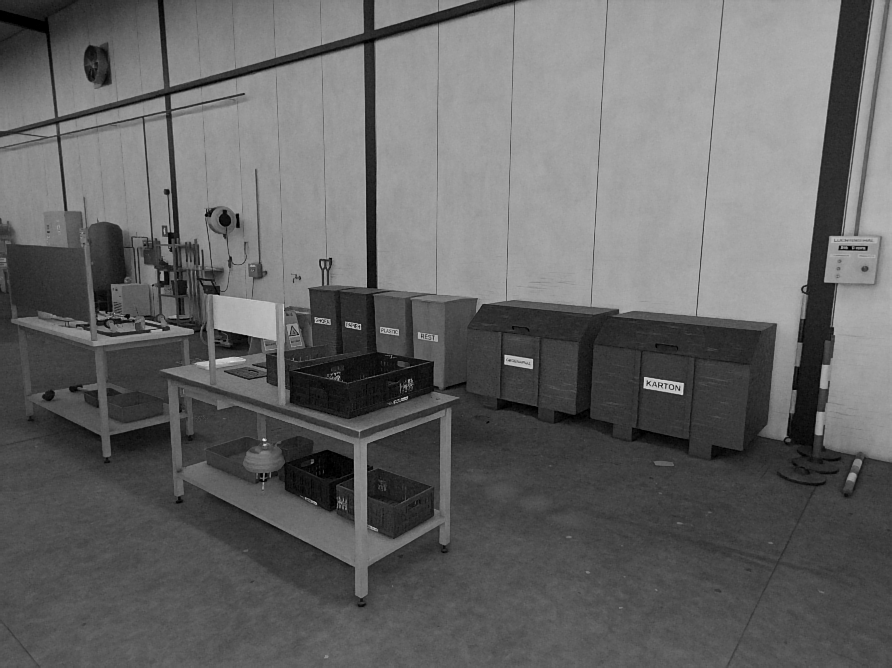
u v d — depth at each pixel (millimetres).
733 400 4279
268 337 2843
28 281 4704
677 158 5135
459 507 3600
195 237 10213
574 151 5713
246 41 8694
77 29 12015
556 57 5722
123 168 11539
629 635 2479
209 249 9082
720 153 4921
